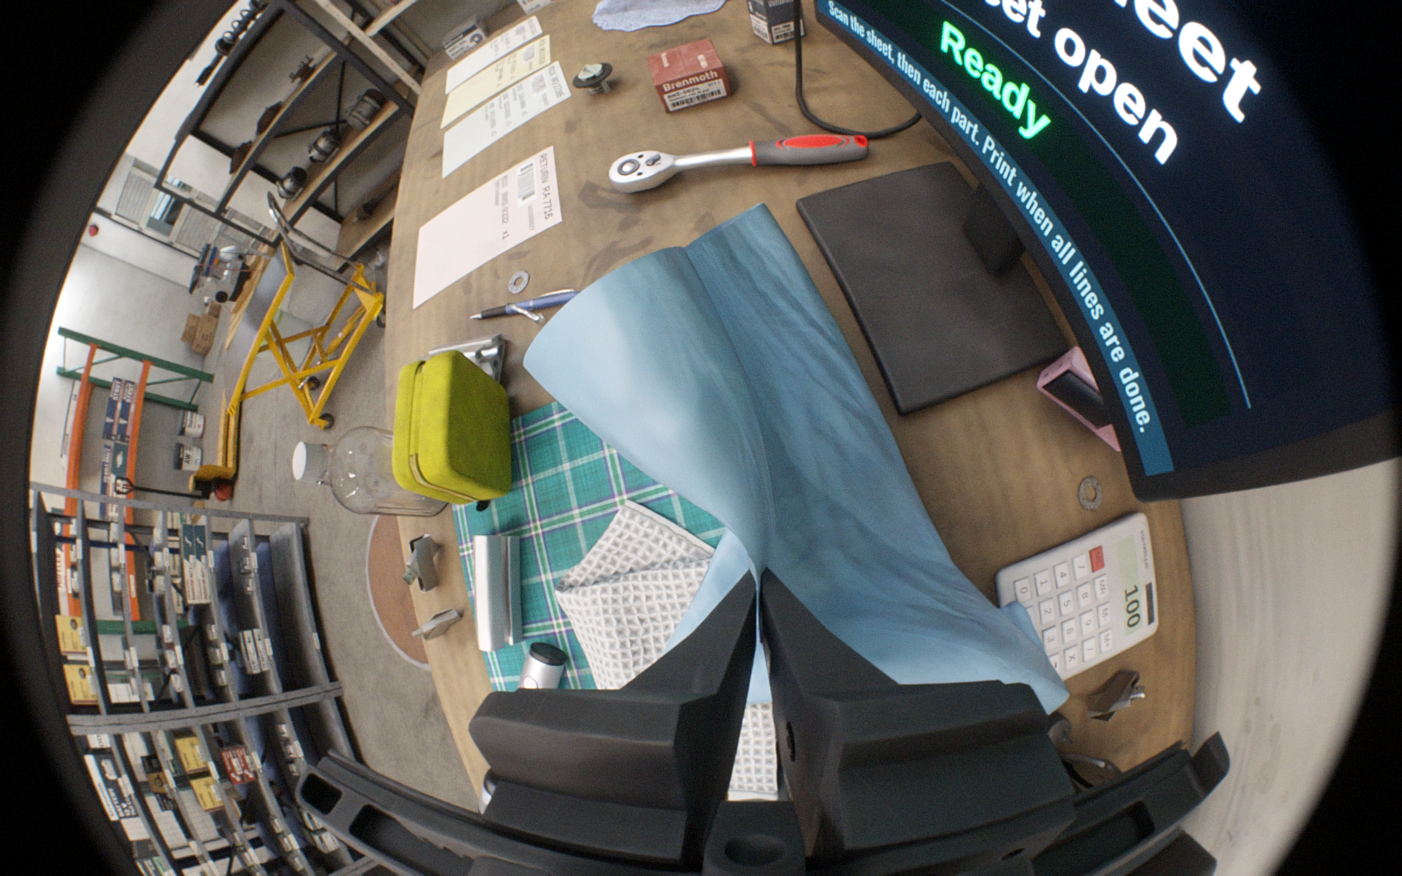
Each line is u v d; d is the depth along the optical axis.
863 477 0.218
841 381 0.240
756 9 0.326
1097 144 0.083
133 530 0.864
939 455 0.282
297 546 1.669
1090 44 0.052
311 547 1.767
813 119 0.331
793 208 0.334
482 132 0.474
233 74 0.586
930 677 0.127
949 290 0.279
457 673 0.364
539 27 0.514
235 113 0.800
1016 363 0.260
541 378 0.107
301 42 0.736
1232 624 0.142
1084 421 0.247
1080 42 0.055
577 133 0.417
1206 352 0.073
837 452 0.213
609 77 0.425
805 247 0.327
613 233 0.377
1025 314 0.260
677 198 0.365
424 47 1.180
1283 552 0.089
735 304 0.207
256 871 0.568
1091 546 0.226
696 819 0.054
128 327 1.869
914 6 0.120
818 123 0.330
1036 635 0.215
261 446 2.114
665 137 0.381
